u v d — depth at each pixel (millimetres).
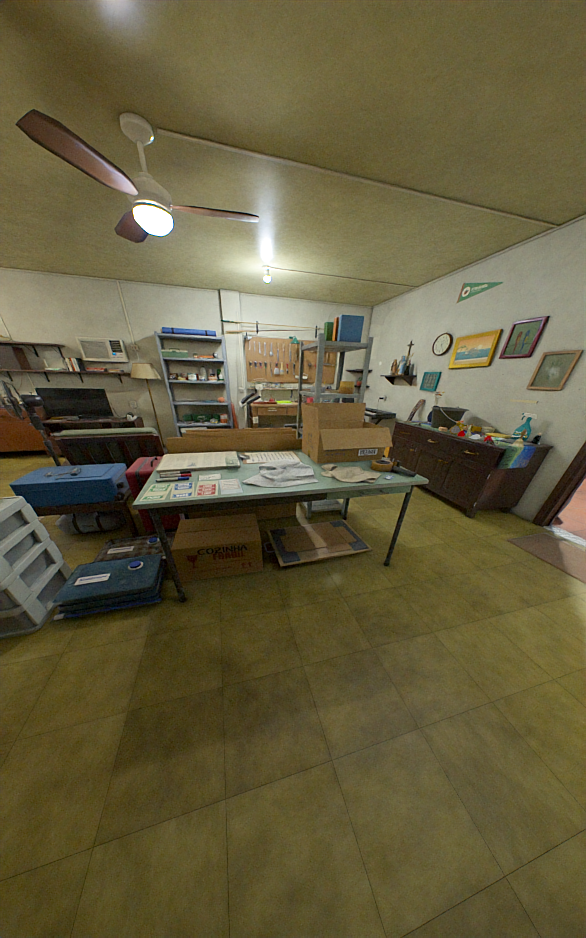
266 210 1724
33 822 672
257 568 1545
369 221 1813
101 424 3457
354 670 1043
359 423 1717
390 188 1484
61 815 684
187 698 938
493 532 2035
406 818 694
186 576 1452
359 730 865
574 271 1759
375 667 1056
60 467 1780
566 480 1929
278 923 556
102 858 625
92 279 3020
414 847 651
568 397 1869
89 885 592
